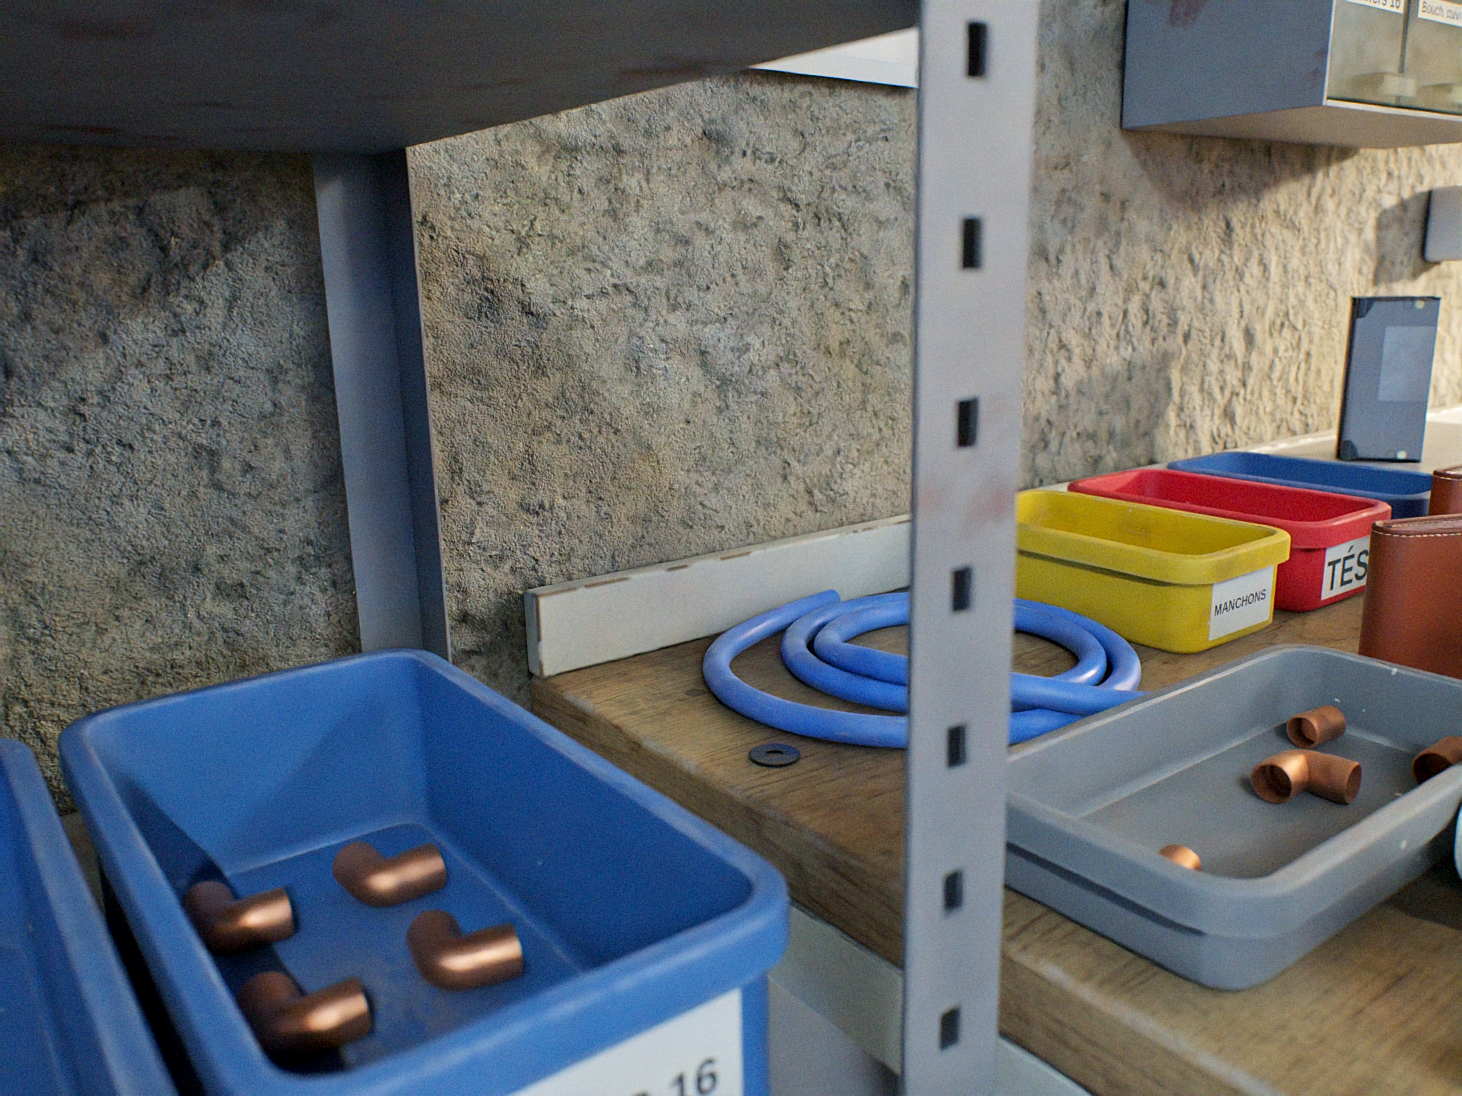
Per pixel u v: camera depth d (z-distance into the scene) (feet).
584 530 2.259
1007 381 0.901
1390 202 3.881
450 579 2.092
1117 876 1.244
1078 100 2.873
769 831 1.640
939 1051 1.017
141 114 1.306
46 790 1.218
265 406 1.859
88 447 1.720
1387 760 1.719
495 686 2.221
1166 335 3.265
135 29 0.851
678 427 2.350
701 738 1.883
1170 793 1.628
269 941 1.354
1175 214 3.206
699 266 2.291
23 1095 1.125
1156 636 2.240
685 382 2.349
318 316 1.876
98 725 1.400
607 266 2.183
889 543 2.645
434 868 1.450
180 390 1.776
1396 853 1.298
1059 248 2.945
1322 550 2.435
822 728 1.835
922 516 0.871
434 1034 1.201
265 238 1.815
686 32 0.905
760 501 2.499
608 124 2.129
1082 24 2.857
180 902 1.383
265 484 1.885
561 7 0.807
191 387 1.785
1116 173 3.013
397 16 0.825
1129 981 1.232
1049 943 1.303
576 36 0.911
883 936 1.474
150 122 1.377
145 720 1.442
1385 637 1.965
